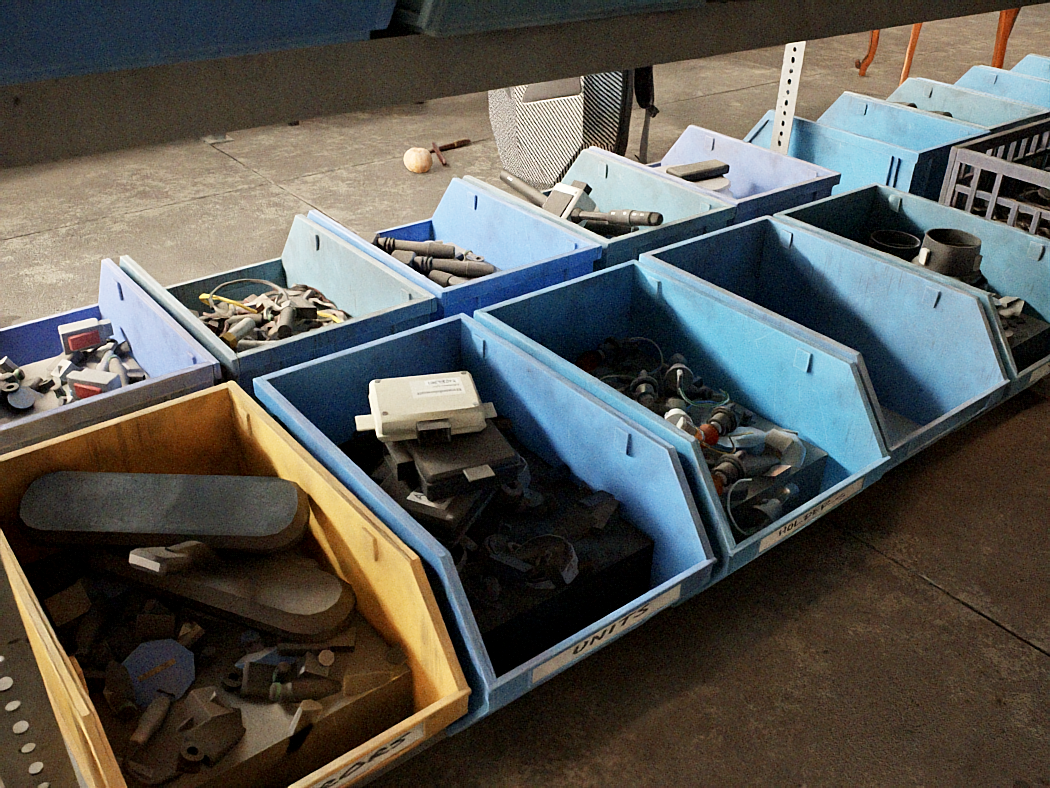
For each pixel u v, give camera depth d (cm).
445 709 71.3
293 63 50.9
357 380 100.2
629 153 257.5
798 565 116.9
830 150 177.2
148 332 109.9
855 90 326.1
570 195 140.6
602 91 213.8
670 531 87.6
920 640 106.5
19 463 81.8
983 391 111.1
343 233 126.0
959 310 115.1
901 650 105.1
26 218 208.8
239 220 209.9
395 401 90.0
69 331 114.8
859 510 126.5
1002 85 221.4
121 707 70.0
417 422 88.1
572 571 84.7
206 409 91.4
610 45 64.1
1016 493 130.4
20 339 120.4
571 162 220.7
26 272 184.6
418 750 84.8
